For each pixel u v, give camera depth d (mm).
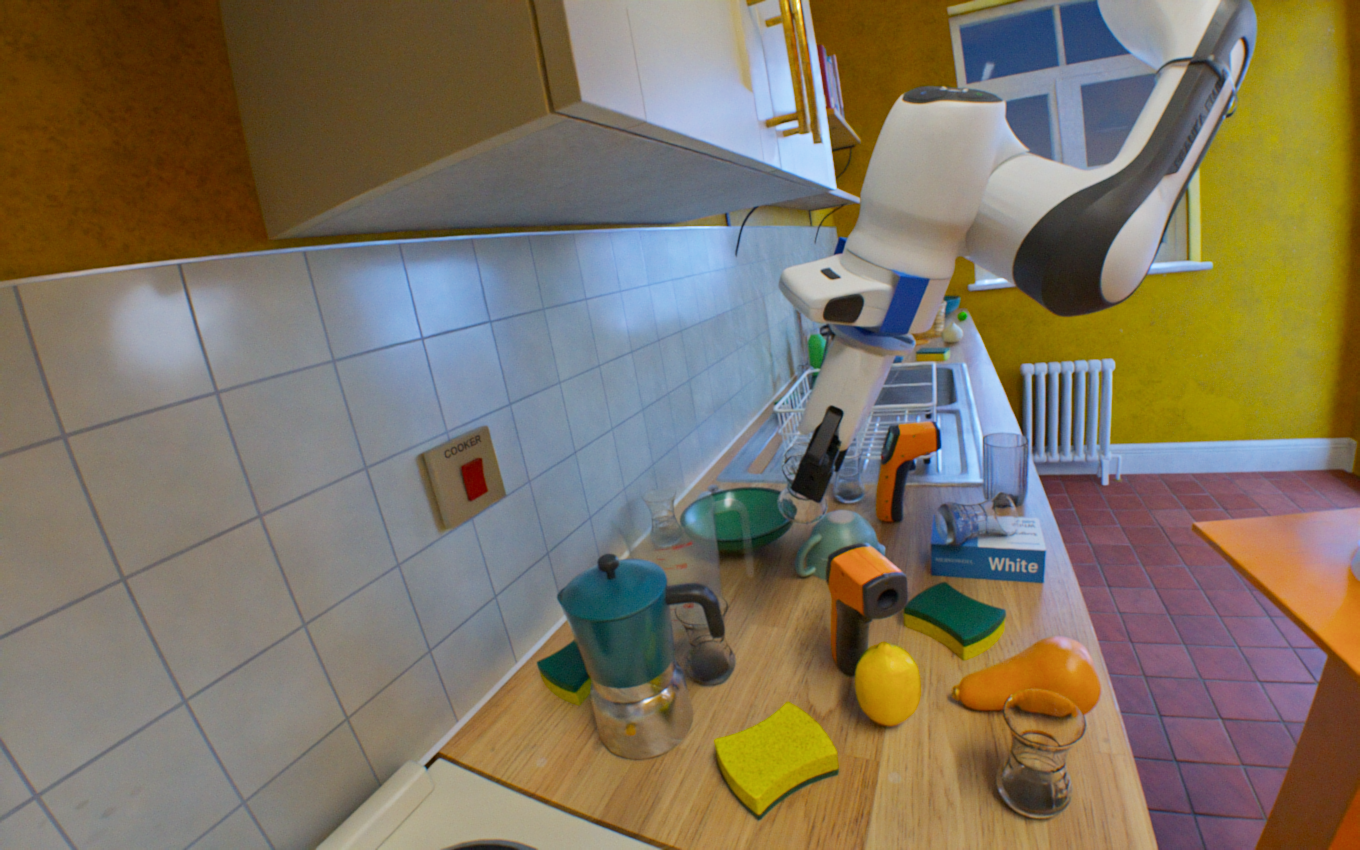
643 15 334
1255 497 1994
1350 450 1939
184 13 341
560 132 300
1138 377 2347
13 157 259
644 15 335
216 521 361
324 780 411
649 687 463
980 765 396
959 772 395
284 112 356
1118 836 310
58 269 284
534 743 510
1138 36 339
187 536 343
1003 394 1262
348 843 384
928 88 356
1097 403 2358
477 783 467
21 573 256
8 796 232
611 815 420
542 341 700
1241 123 1870
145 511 320
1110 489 2368
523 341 668
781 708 470
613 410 841
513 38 260
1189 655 1375
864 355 429
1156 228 316
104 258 308
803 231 2084
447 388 561
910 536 753
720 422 1226
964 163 344
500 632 609
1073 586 572
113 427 306
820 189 879
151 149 330
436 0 273
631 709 463
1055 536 672
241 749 357
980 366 1540
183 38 342
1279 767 979
